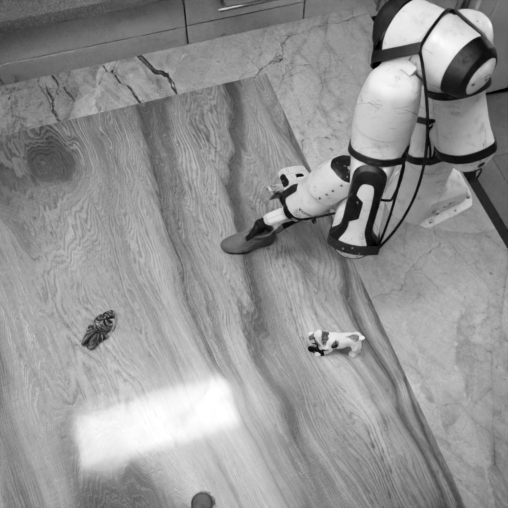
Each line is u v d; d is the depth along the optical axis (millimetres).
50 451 1340
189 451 1346
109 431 1362
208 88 1805
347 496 1311
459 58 978
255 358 1442
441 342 1471
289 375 1426
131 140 1716
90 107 1768
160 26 1946
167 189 1646
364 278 1542
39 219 1598
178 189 1647
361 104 1076
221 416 1381
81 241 1572
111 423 1369
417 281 1541
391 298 1519
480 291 1532
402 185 1542
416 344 1467
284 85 1818
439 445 1363
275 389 1410
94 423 1369
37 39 1850
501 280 1547
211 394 1403
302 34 1911
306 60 1864
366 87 1054
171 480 1318
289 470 1332
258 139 1726
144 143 1712
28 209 1611
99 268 1539
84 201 1625
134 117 1752
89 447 1346
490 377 1434
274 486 1317
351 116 1771
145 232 1587
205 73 1833
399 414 1390
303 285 1528
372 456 1348
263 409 1390
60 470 1323
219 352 1447
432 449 1357
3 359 1430
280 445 1355
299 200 1338
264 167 1684
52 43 1879
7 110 1757
